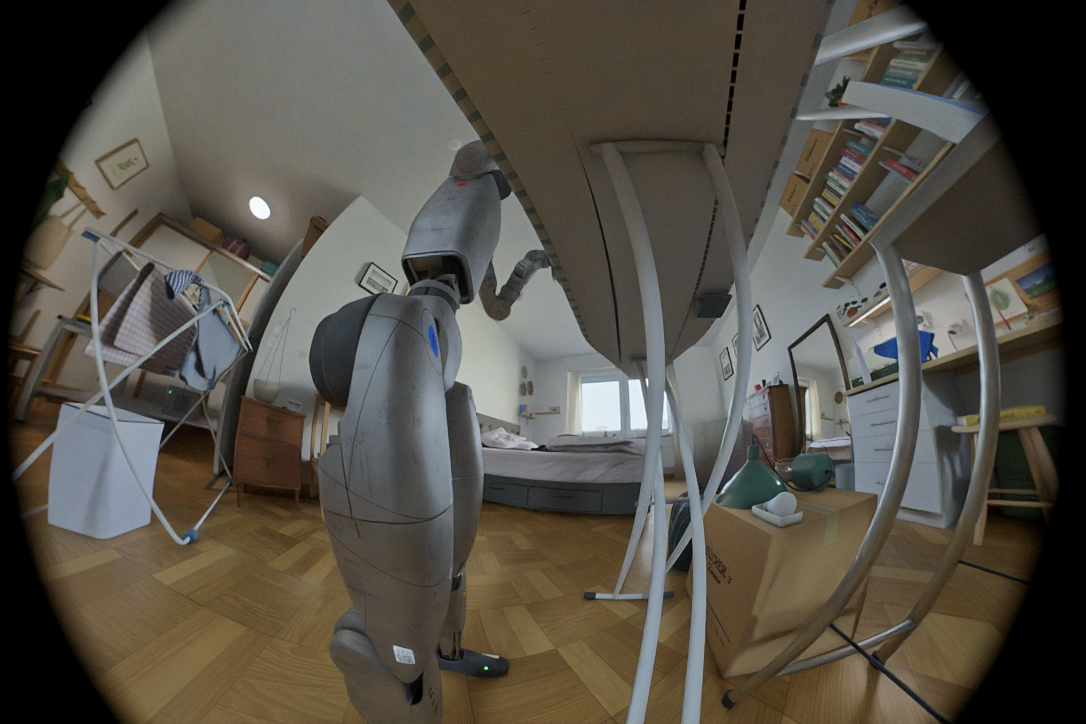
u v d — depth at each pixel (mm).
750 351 142
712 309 318
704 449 1137
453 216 238
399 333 112
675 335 472
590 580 672
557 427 4727
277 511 420
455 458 309
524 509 1950
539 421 4923
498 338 3827
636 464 1635
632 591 532
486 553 926
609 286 349
